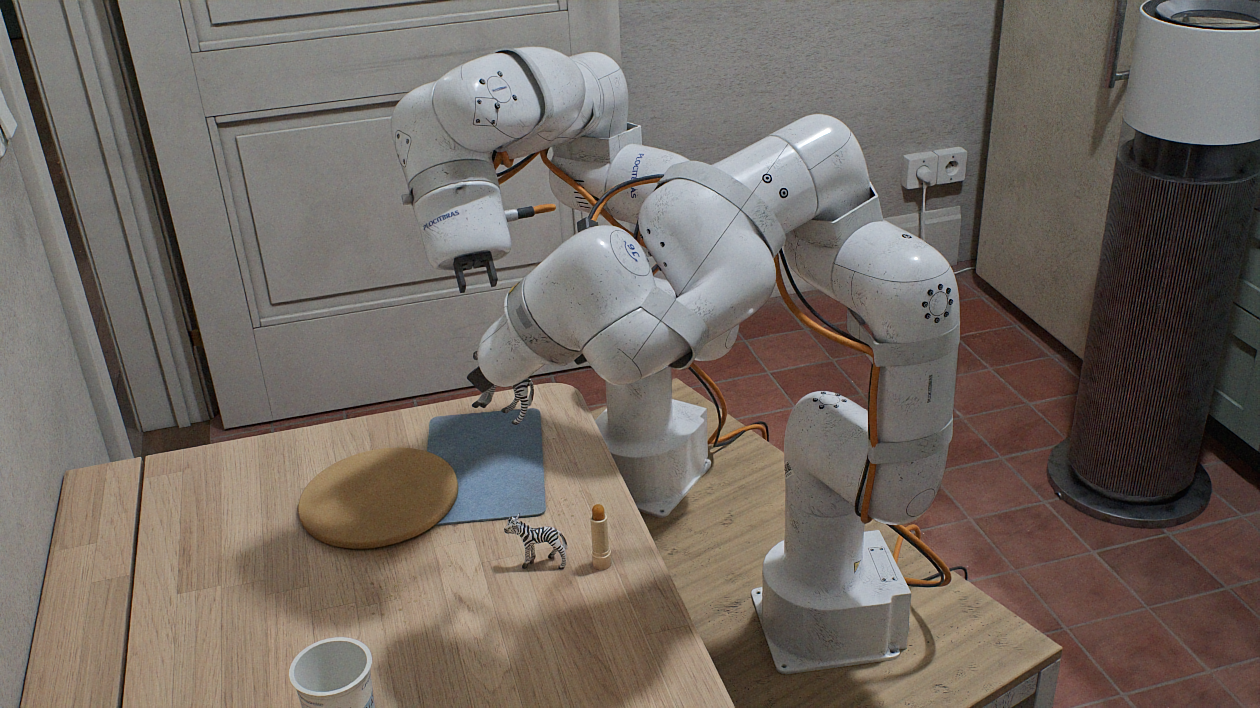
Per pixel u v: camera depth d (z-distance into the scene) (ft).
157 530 4.307
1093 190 8.937
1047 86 9.259
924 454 3.492
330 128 8.521
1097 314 7.695
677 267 3.220
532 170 9.052
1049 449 8.728
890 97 10.331
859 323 3.434
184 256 8.663
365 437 4.761
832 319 10.504
